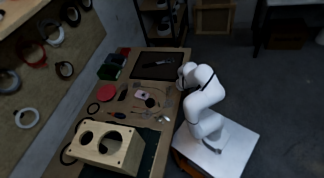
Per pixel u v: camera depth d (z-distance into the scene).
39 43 0.836
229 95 2.016
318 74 1.961
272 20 2.308
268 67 2.155
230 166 0.890
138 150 0.815
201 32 2.807
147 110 1.088
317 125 1.631
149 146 0.929
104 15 1.361
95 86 1.321
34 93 0.863
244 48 2.439
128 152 0.712
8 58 0.741
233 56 2.385
